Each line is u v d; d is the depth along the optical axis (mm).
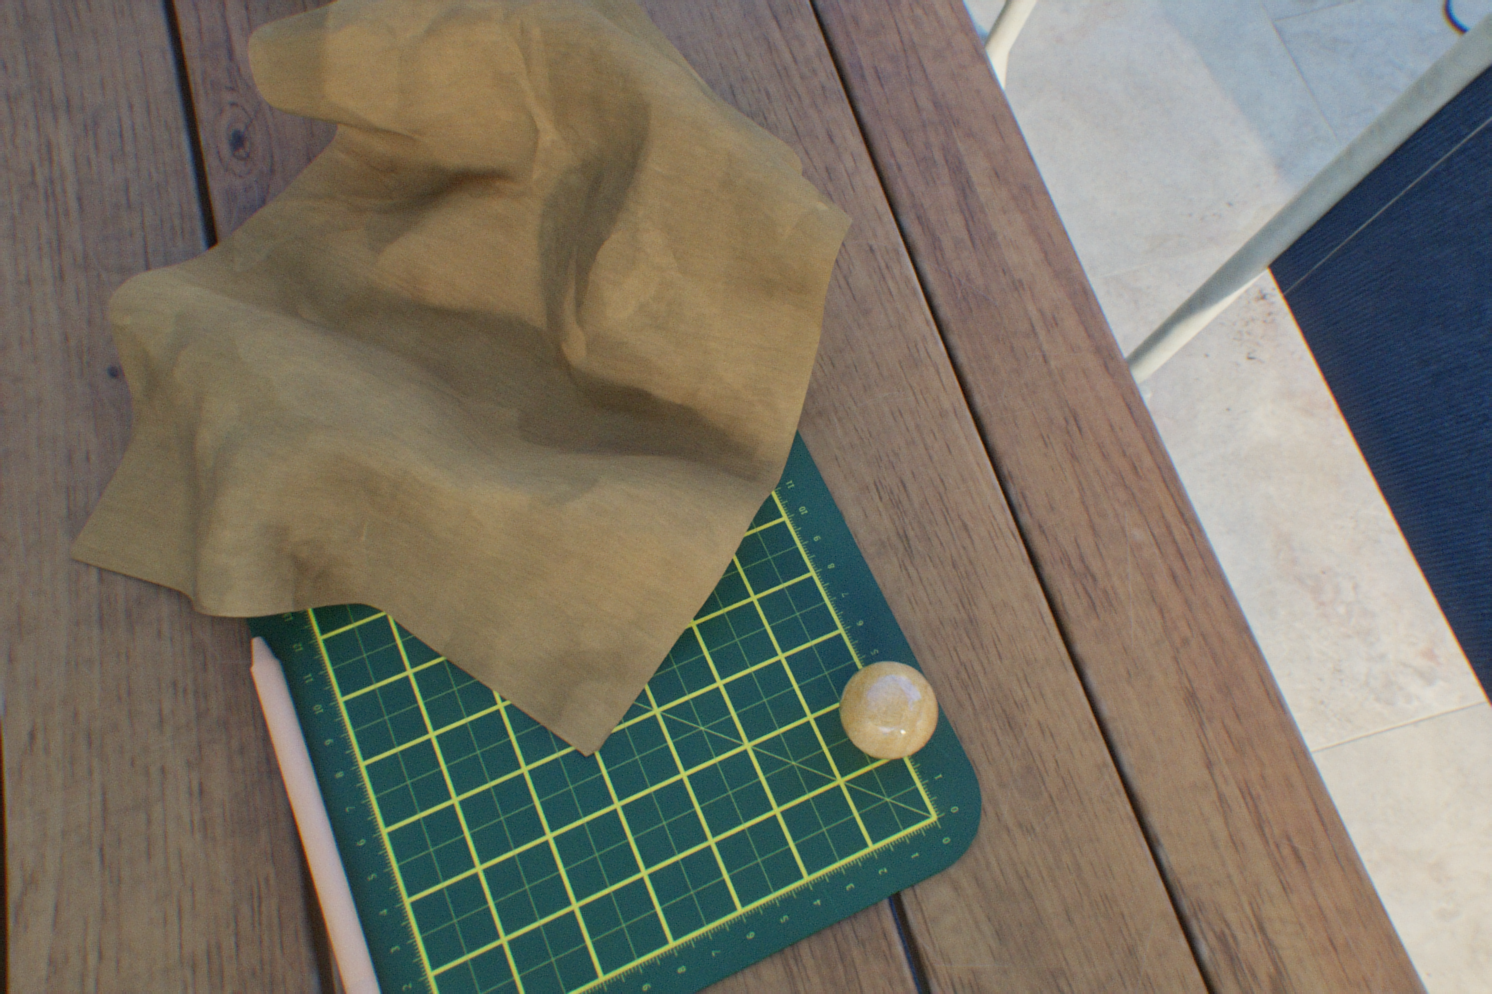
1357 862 391
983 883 383
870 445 440
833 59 515
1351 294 624
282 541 373
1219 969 376
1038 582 424
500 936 370
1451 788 1151
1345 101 1460
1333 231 628
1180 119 1442
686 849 381
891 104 500
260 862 378
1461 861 1126
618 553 374
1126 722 405
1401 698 1182
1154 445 445
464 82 420
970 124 497
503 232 444
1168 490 438
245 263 454
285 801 385
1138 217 1387
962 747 399
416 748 390
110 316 414
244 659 401
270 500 365
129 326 409
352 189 467
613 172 406
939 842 385
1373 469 629
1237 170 1416
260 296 441
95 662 399
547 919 372
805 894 377
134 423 426
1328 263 635
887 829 386
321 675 398
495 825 382
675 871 378
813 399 447
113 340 418
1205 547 430
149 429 420
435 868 376
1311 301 651
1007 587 421
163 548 406
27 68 487
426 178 468
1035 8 1499
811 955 373
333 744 390
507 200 447
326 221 457
